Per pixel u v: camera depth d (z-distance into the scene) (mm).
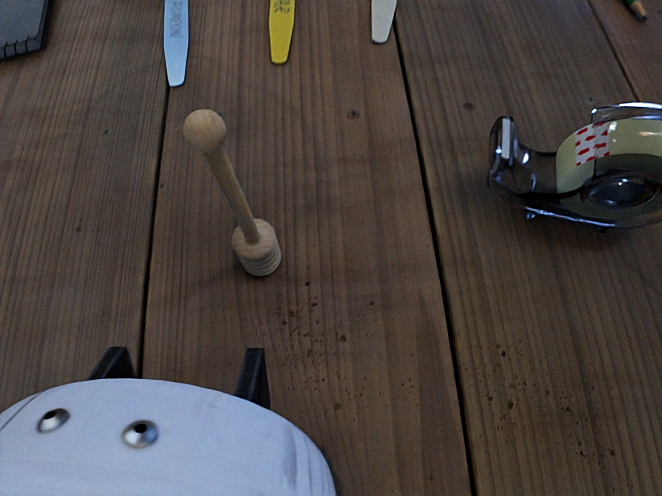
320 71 267
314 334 205
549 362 197
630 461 178
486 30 279
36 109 263
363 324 206
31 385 197
